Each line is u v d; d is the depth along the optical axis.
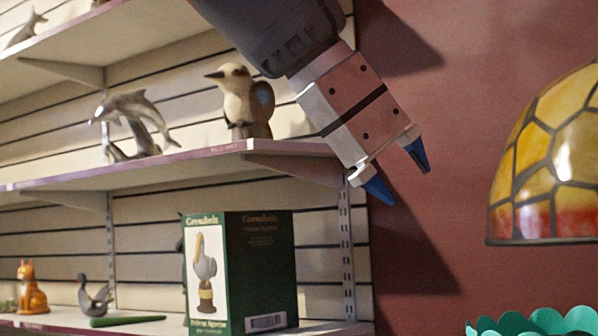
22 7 2.539
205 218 1.441
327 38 0.699
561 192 0.343
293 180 1.682
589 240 0.327
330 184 1.553
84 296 1.901
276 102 1.719
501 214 0.384
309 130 1.652
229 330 1.395
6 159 2.592
